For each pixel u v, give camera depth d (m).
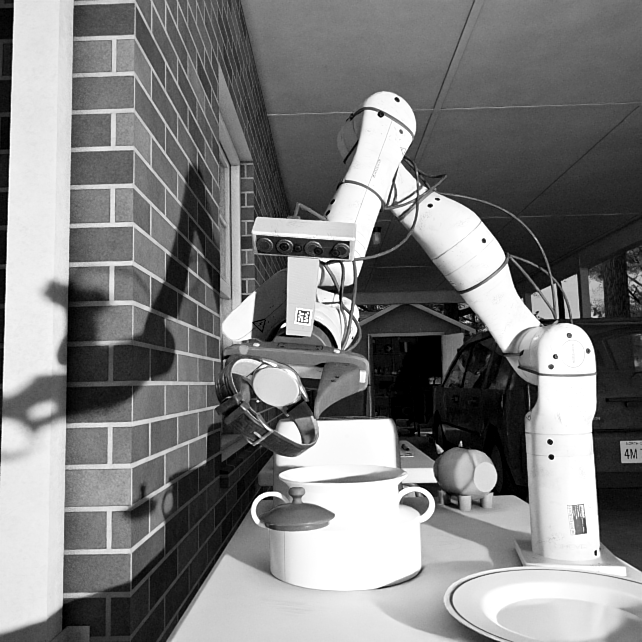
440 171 4.627
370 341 12.462
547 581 0.736
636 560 3.324
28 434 0.932
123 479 0.993
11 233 0.965
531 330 0.921
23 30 1.000
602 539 3.771
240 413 0.404
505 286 0.899
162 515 1.169
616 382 4.304
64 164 1.006
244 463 2.112
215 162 1.838
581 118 3.741
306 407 0.455
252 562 0.911
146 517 1.068
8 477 0.926
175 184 1.338
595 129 3.912
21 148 0.979
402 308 13.113
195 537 1.443
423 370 15.733
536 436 0.874
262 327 0.586
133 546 0.995
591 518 0.845
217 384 0.421
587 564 0.816
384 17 2.658
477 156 4.335
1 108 1.063
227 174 2.741
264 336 0.589
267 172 3.515
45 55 0.994
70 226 1.038
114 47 1.069
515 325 0.929
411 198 0.894
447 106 3.534
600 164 4.557
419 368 15.677
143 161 1.105
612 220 6.195
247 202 2.794
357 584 0.776
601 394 4.277
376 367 15.769
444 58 3.007
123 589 0.975
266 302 0.580
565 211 5.819
